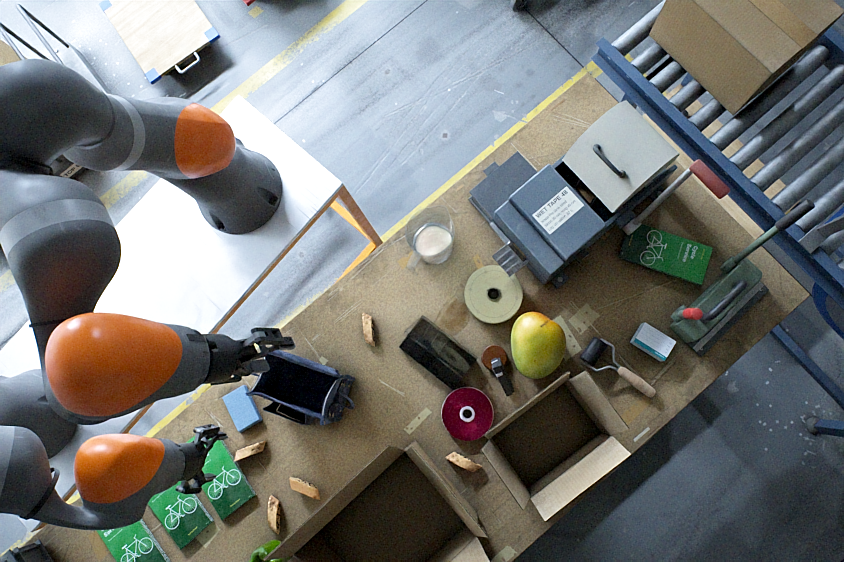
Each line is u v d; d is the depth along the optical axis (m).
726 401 2.243
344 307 1.523
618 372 1.413
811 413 2.213
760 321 1.439
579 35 2.568
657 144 1.284
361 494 1.429
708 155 1.583
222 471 1.454
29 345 1.585
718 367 1.427
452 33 2.616
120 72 2.705
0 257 2.578
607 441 1.297
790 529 2.145
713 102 1.576
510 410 1.444
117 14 2.621
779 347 2.265
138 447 1.042
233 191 1.438
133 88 2.685
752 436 2.213
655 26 1.573
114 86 2.694
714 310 1.314
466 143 2.515
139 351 0.732
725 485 2.188
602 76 2.525
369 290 1.526
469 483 1.419
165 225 1.621
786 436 2.204
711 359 1.431
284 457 1.464
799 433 2.203
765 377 2.249
